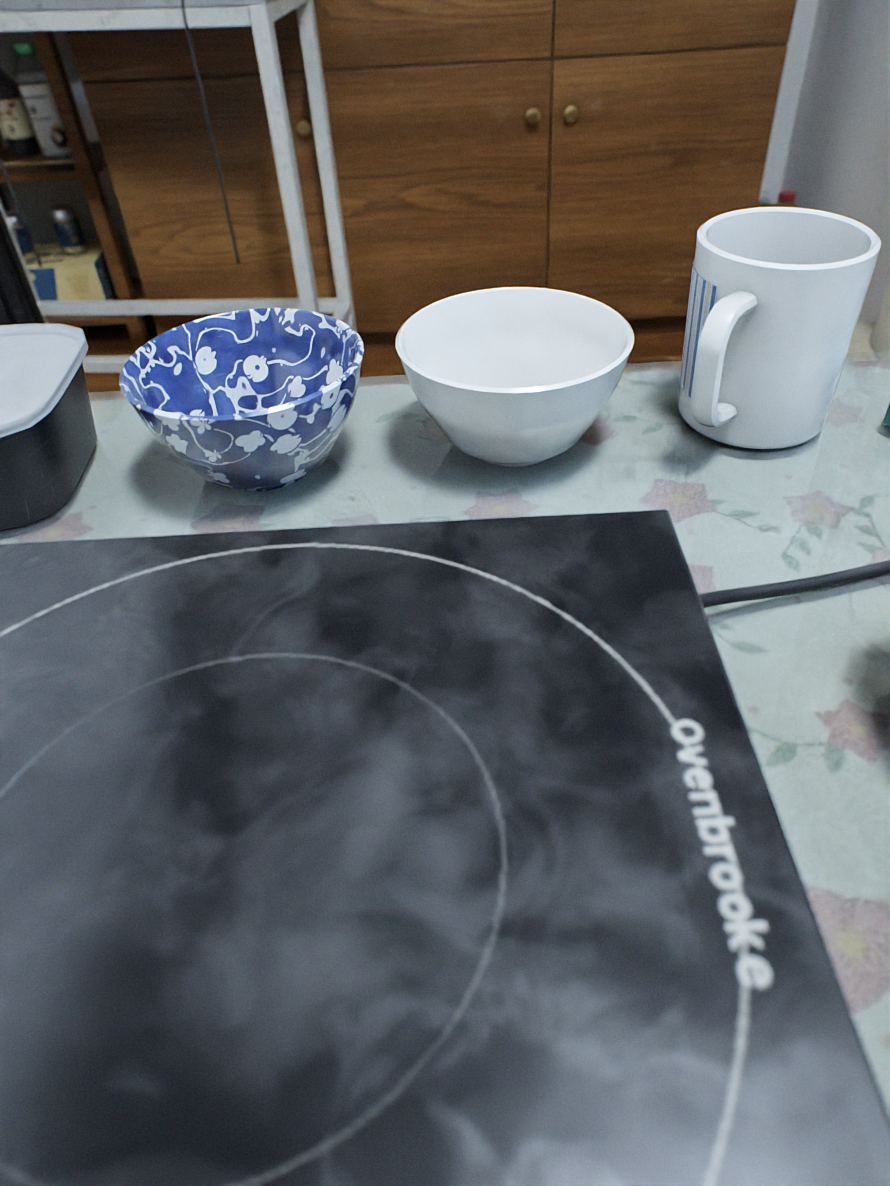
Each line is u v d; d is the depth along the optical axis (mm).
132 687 260
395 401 491
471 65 1758
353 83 1774
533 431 381
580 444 448
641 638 266
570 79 1781
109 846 218
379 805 224
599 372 369
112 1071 177
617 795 223
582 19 1711
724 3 1702
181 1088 174
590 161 1889
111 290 2288
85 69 1745
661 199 1947
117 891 208
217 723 247
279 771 233
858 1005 229
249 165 1873
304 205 1933
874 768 286
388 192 1920
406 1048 178
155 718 250
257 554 307
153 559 307
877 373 493
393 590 289
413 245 2001
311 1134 167
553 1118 167
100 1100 173
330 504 416
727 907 198
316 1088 173
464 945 194
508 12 1699
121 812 225
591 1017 181
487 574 293
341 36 1718
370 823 220
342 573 297
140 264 2010
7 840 220
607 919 197
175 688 258
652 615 274
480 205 1945
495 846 213
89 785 232
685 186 1930
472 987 187
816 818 272
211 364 440
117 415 493
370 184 1907
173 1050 180
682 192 1939
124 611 286
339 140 1845
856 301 380
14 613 288
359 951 194
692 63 1768
